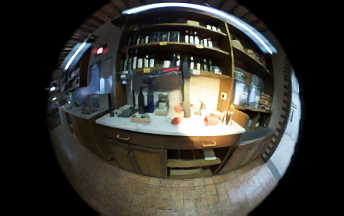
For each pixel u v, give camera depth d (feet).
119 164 2.402
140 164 2.236
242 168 2.585
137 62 2.471
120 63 2.494
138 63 2.399
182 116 2.359
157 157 2.041
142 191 1.944
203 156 2.676
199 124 2.017
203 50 2.359
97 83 3.181
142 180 2.503
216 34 1.912
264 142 2.015
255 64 2.172
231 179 2.212
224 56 2.356
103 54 2.655
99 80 3.166
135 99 3.529
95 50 2.411
